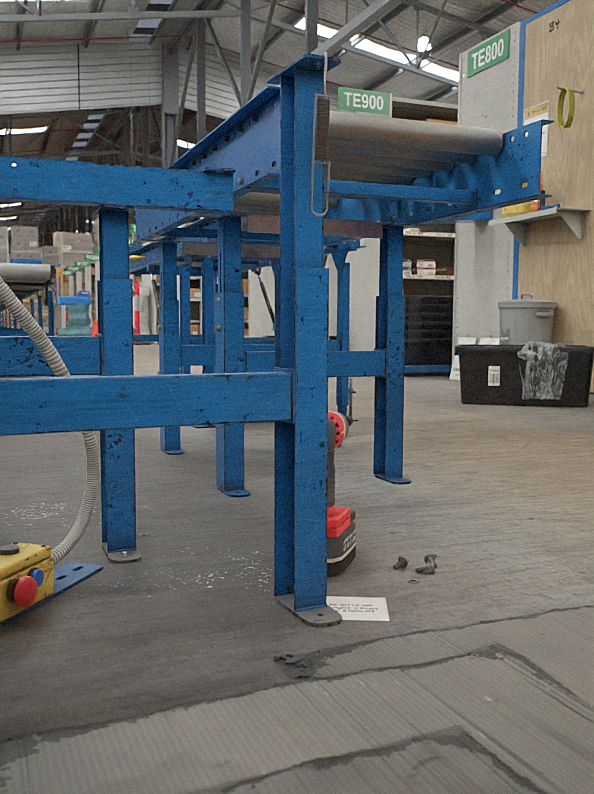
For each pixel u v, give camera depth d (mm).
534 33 4683
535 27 4673
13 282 5648
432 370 5633
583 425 2970
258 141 1378
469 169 1659
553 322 4606
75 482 1857
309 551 1015
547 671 844
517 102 4845
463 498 1703
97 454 1175
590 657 880
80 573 1163
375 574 1180
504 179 1551
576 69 4368
